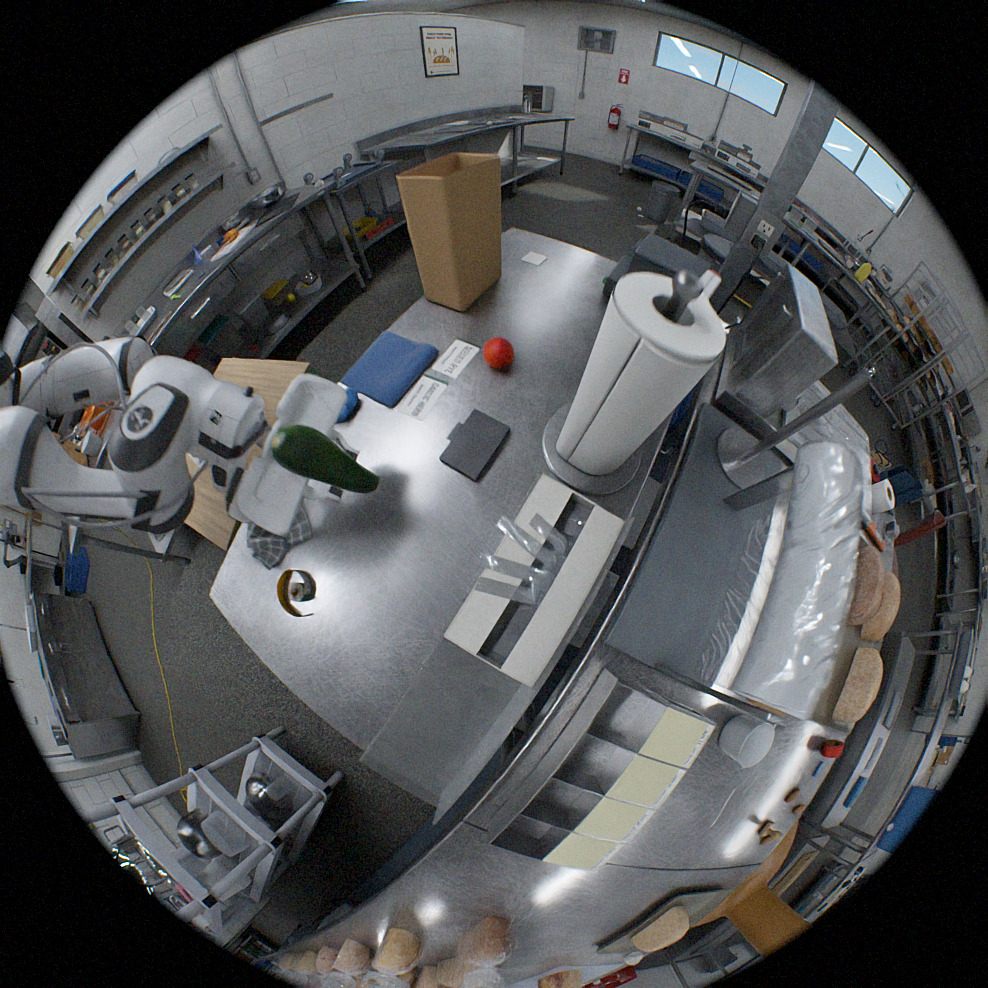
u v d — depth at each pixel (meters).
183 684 1.083
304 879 0.713
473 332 0.556
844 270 0.964
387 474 0.481
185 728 0.989
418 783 0.353
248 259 0.890
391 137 1.221
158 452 0.171
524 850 0.278
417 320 0.569
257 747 0.844
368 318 1.703
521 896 0.269
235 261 0.833
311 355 1.638
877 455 1.170
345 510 0.467
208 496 0.515
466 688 0.399
